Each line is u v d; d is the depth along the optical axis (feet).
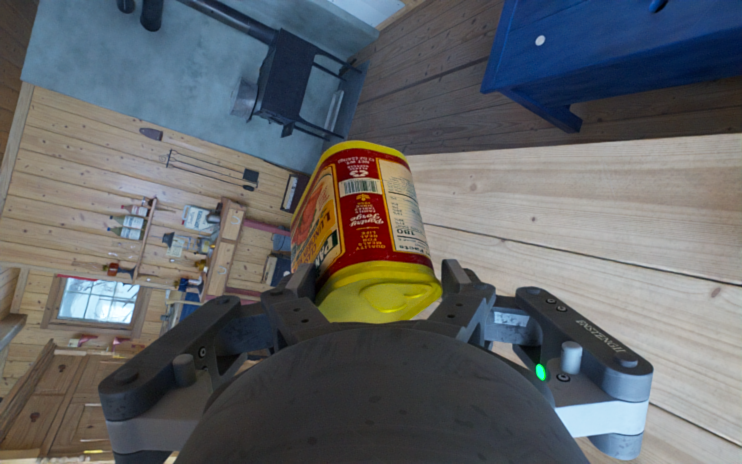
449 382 0.168
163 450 0.308
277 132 11.696
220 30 10.558
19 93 8.954
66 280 13.059
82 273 10.069
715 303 1.176
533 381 0.302
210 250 10.482
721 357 1.136
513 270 1.846
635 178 1.460
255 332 0.466
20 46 8.389
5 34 7.630
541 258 1.730
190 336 0.379
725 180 1.223
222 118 10.906
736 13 2.168
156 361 0.337
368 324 0.410
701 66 2.811
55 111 9.349
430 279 0.565
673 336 1.247
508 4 3.865
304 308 0.398
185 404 0.317
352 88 11.231
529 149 1.929
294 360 0.192
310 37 11.589
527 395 0.190
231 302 0.459
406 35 9.080
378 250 0.556
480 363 0.195
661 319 1.286
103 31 9.363
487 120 5.988
